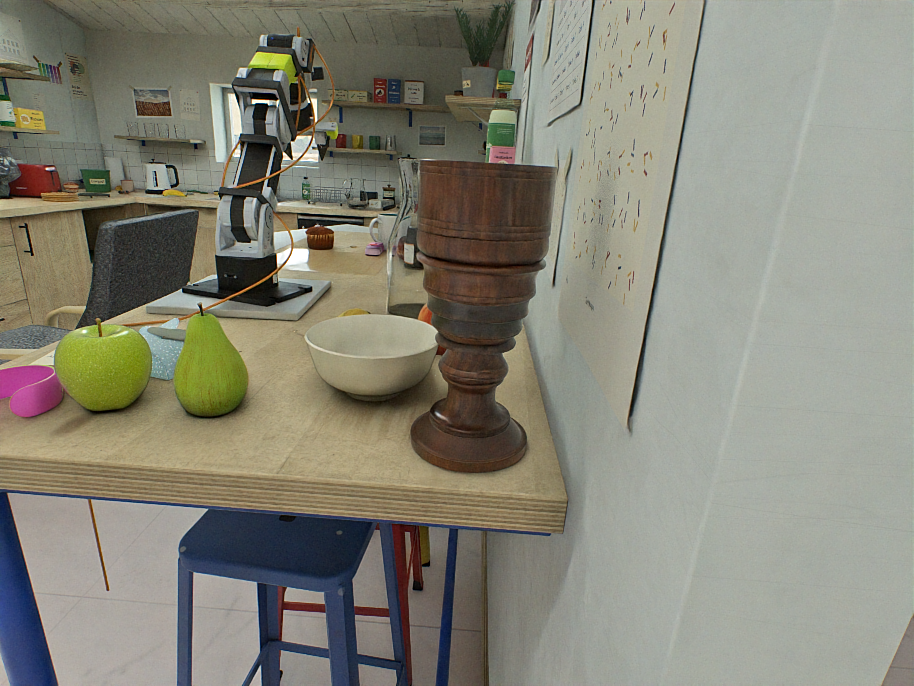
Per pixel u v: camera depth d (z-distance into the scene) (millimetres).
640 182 324
